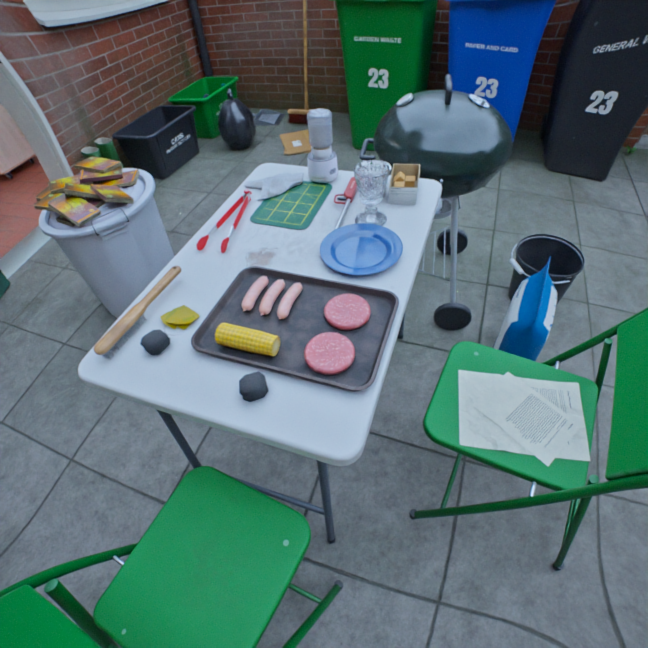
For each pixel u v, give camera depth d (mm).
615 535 1117
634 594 1032
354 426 659
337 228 1003
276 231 1050
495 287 1859
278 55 3183
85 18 2258
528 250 1745
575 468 842
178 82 3188
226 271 953
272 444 671
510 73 2149
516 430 914
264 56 3223
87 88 2399
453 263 1543
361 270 894
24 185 3058
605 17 1866
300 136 3082
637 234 2062
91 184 1519
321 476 860
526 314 1279
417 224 1023
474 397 980
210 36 3210
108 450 1446
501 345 1390
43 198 1499
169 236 2333
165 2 2803
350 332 792
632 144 2734
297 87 3345
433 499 1255
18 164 3175
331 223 1056
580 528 1143
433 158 1213
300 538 798
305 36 2856
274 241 1021
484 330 1693
